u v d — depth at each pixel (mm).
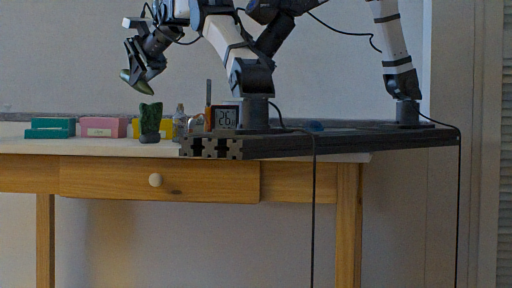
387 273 2914
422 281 2901
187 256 2989
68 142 2551
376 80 3981
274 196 2412
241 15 4039
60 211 3034
